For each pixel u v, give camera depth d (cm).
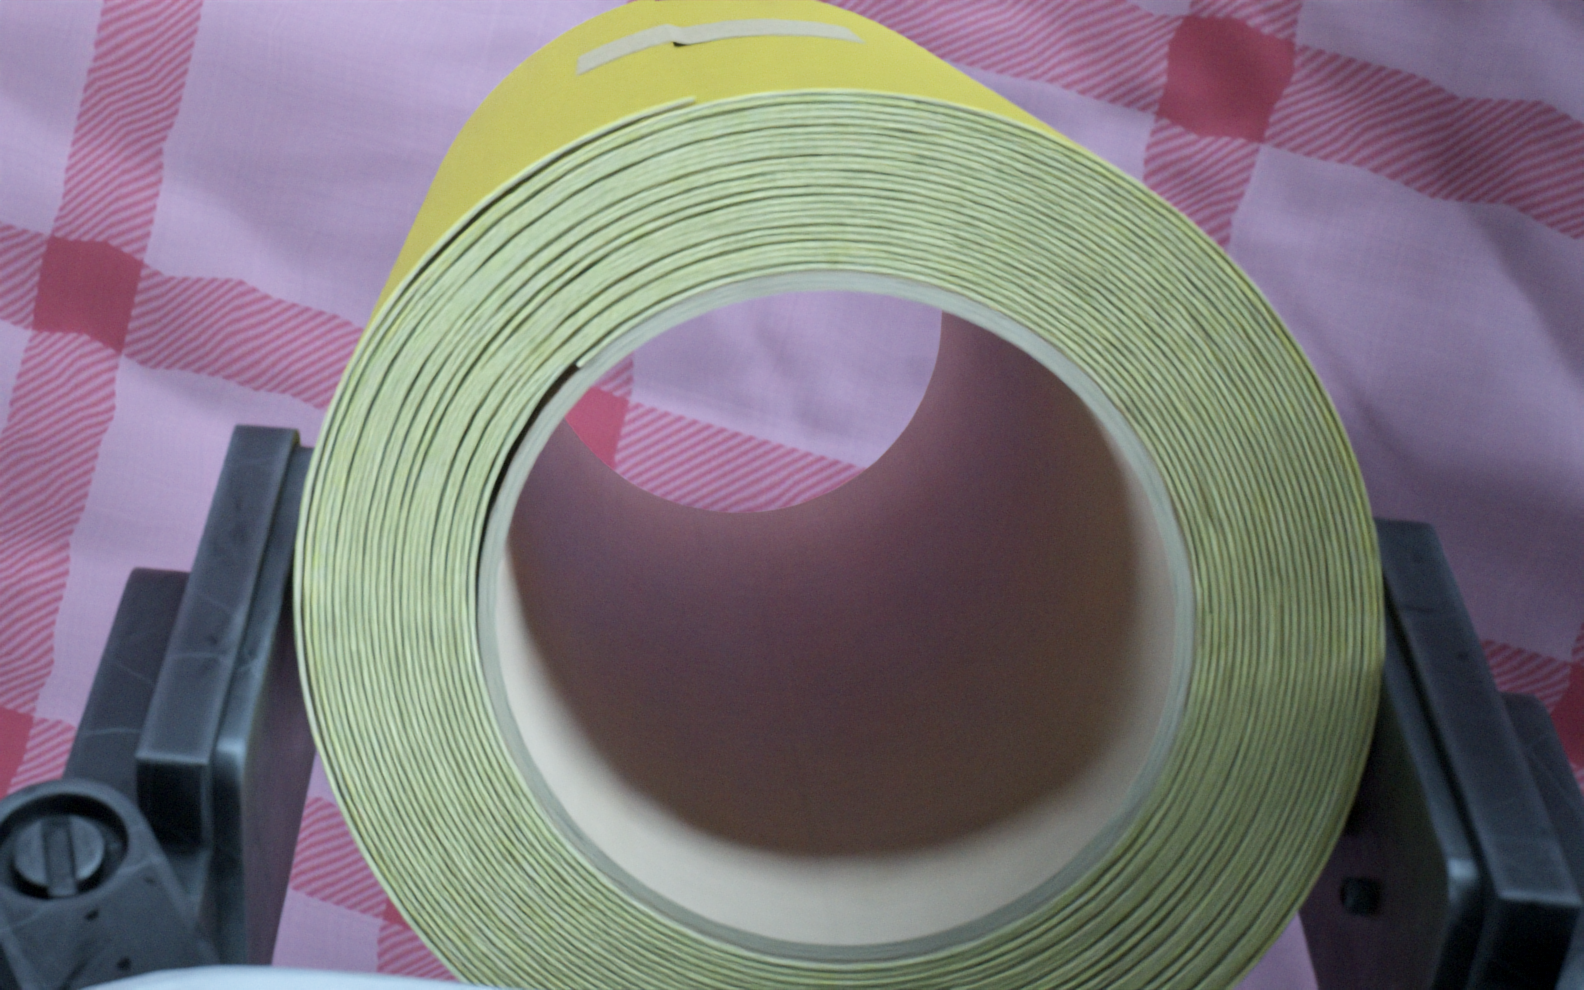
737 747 21.5
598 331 17.6
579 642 22.0
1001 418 24.6
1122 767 17.7
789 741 21.8
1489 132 32.3
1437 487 32.7
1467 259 32.6
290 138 34.7
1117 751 18.0
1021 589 21.9
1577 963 15.1
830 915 18.2
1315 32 32.5
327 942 36.2
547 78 24.2
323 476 18.0
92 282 35.4
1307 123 32.7
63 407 35.7
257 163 34.8
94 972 15.2
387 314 18.2
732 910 18.1
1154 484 17.2
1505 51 32.2
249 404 35.3
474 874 18.0
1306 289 32.8
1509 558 32.8
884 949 17.7
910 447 28.2
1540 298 32.5
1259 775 17.4
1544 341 32.5
